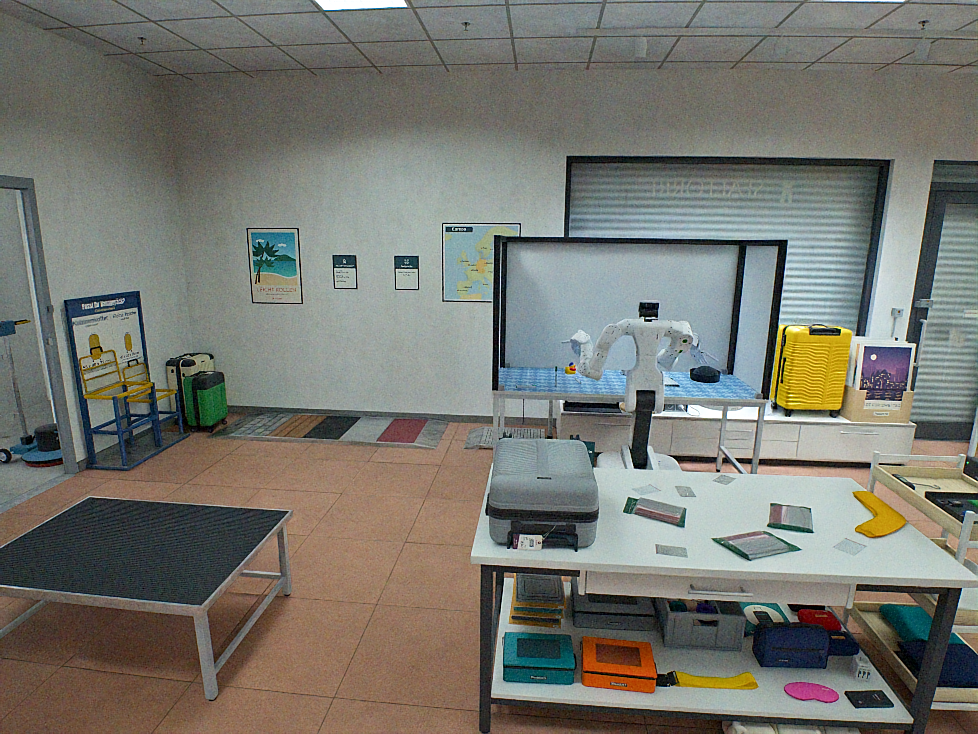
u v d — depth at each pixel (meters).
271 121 5.115
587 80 4.782
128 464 4.334
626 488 2.340
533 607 2.313
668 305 4.207
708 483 2.392
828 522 2.052
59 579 2.145
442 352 5.446
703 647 2.188
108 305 4.476
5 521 3.476
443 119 4.968
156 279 5.103
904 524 2.023
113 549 2.370
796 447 4.459
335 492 3.995
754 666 2.112
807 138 4.710
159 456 4.602
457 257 5.224
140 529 2.545
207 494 3.927
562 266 4.218
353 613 2.689
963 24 3.499
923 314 4.930
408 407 5.606
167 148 5.172
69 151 4.064
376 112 5.009
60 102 3.957
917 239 4.797
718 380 3.992
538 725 2.062
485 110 4.917
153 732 1.990
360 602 2.773
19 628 2.506
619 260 4.168
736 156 4.818
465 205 5.117
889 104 4.584
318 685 2.239
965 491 2.192
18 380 5.791
